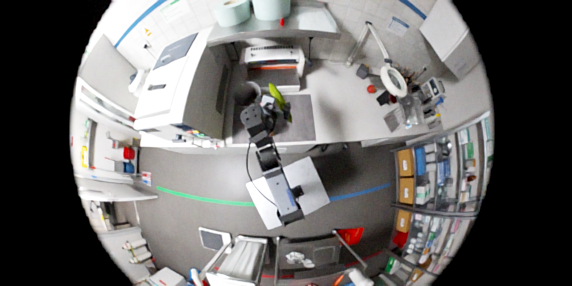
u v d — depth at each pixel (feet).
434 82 2.228
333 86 2.899
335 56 2.982
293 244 3.720
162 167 5.147
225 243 4.132
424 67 2.365
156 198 4.623
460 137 1.250
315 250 3.461
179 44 1.701
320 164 5.294
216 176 5.147
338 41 2.442
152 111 1.347
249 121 1.098
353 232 4.351
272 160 1.182
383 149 5.406
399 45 2.064
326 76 2.975
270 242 4.377
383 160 5.260
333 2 1.521
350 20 1.848
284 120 1.598
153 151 5.365
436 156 2.376
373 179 5.040
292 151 4.545
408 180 3.926
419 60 2.231
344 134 2.593
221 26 1.498
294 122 2.659
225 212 4.725
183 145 2.532
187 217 4.519
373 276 3.099
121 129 3.128
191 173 5.142
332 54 2.921
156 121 1.341
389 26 1.651
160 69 1.578
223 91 2.577
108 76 0.908
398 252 3.069
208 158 5.350
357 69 3.077
